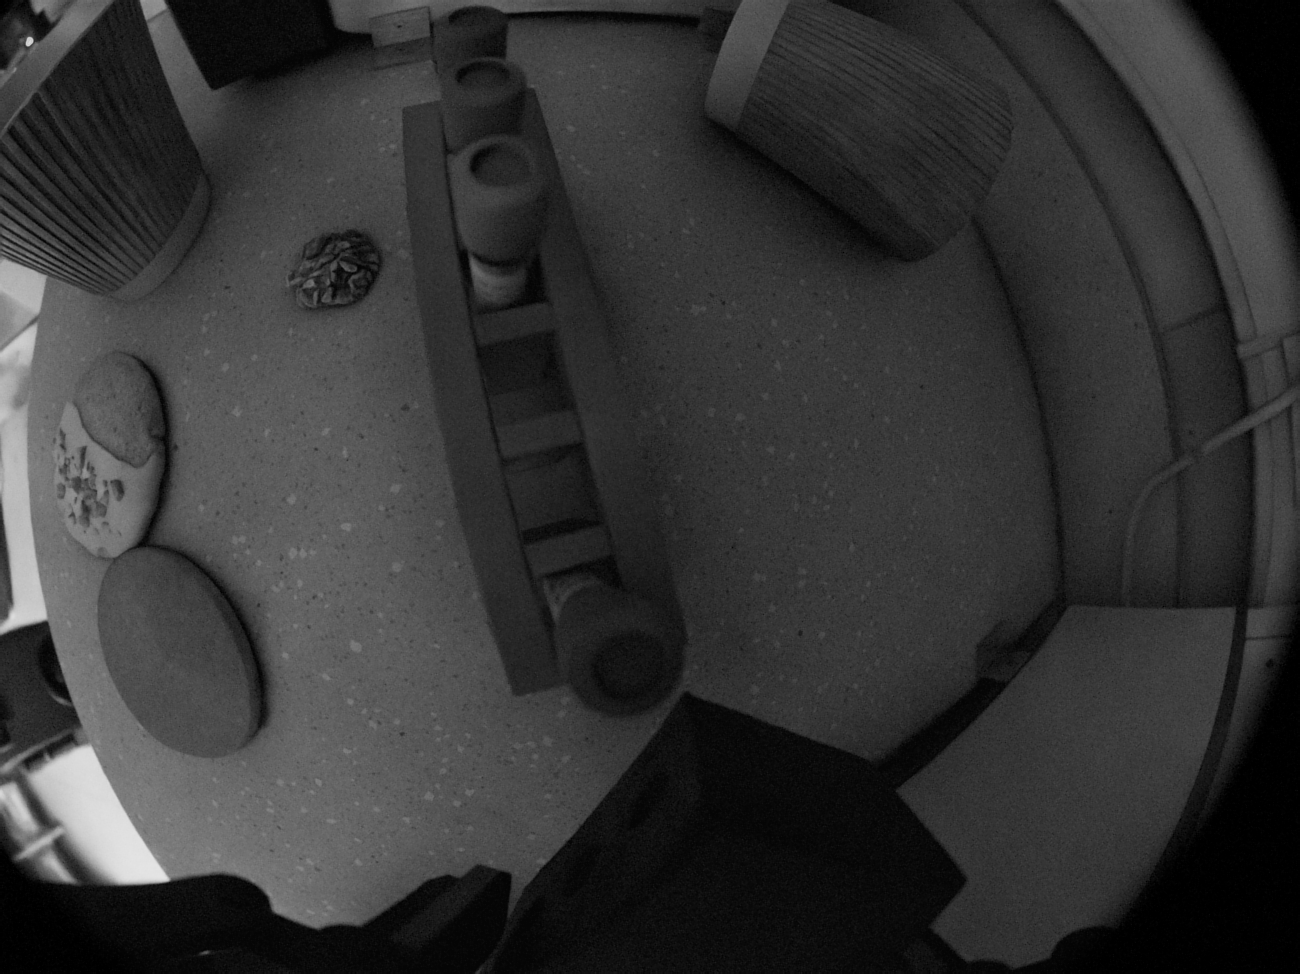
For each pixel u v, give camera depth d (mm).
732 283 163
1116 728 61
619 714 51
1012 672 141
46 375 99
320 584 120
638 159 166
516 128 73
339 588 121
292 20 115
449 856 107
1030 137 146
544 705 126
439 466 133
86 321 109
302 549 120
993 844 61
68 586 89
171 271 121
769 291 166
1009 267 201
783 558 148
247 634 111
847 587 151
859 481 160
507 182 62
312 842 97
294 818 98
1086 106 99
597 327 96
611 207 159
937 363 180
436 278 92
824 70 112
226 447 120
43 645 299
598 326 96
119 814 488
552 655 83
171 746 85
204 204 125
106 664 83
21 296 350
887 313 178
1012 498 181
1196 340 78
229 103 138
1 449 612
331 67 150
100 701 83
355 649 118
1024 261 188
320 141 143
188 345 121
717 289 161
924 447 170
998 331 200
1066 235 150
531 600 85
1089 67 81
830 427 161
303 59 149
